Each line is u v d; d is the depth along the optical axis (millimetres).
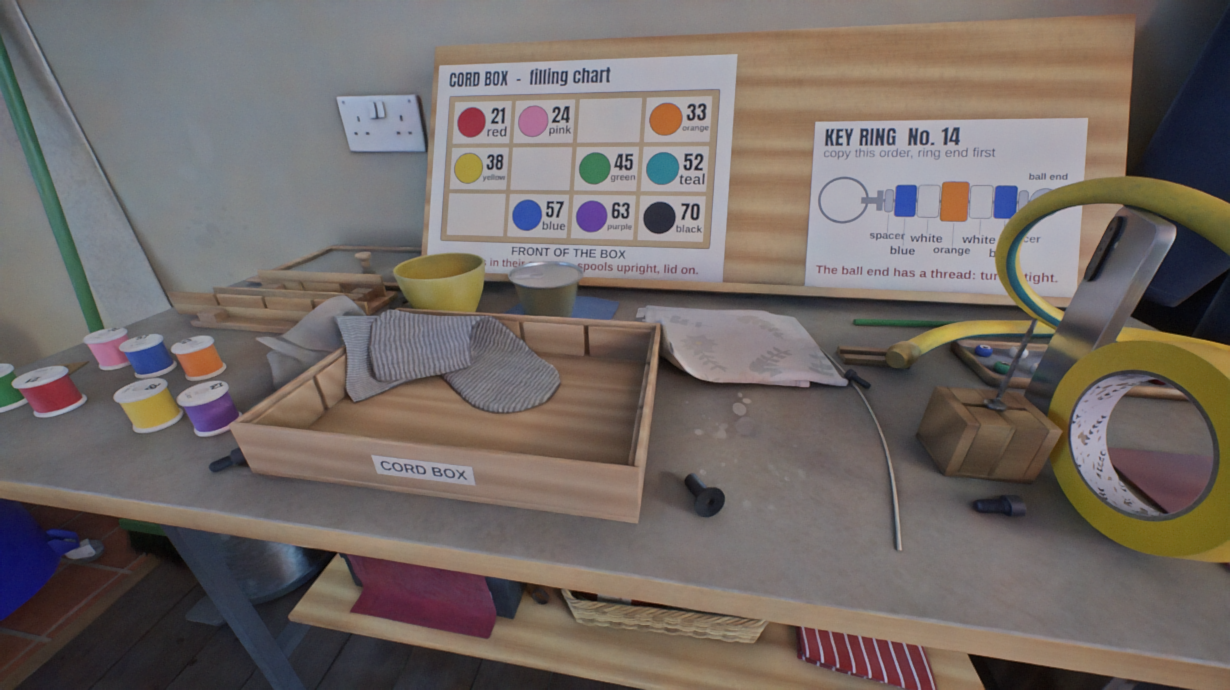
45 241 1017
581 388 402
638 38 602
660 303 584
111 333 455
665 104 595
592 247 609
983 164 532
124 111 834
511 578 267
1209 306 543
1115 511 256
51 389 383
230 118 804
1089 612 224
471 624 755
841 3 584
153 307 1045
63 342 1168
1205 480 295
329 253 819
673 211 592
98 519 1238
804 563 251
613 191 605
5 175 951
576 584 258
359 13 689
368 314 512
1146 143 596
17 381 375
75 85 827
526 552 260
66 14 769
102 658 920
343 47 716
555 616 765
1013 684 810
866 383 397
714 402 388
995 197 530
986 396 311
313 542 286
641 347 437
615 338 438
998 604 229
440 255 557
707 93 586
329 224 869
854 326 513
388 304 598
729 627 690
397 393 400
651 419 364
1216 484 209
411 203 819
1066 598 231
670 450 335
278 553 991
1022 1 554
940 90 541
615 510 274
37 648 939
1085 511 274
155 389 361
